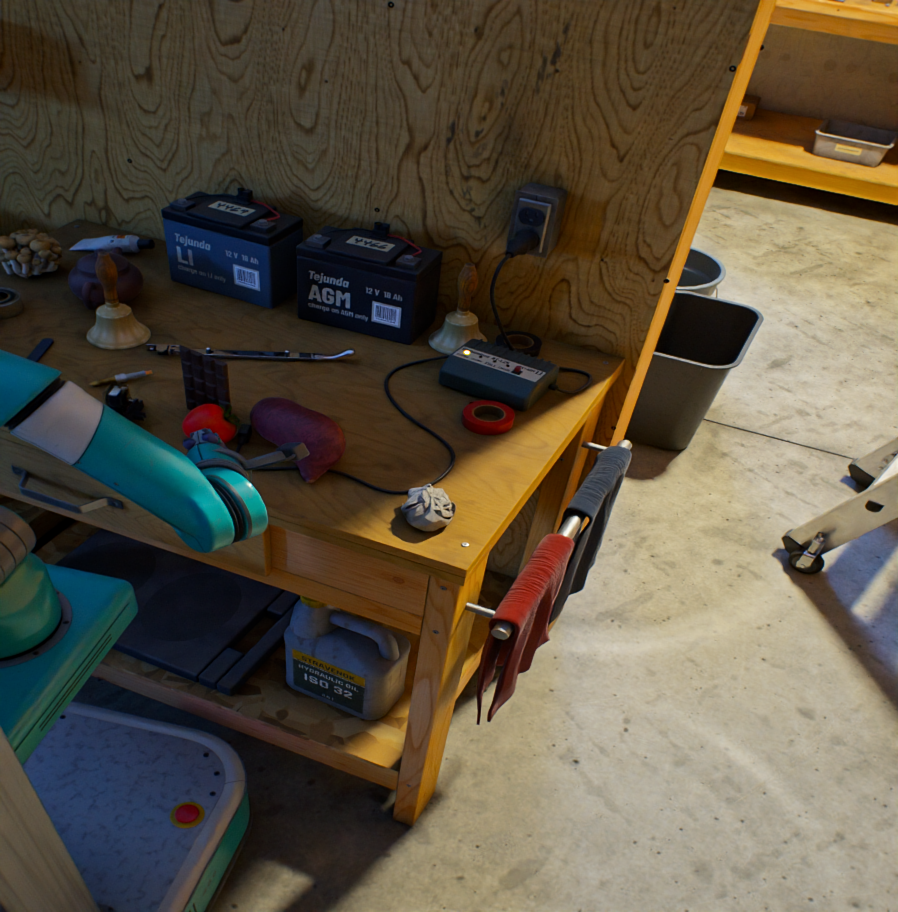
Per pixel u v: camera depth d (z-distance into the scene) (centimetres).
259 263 146.1
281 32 131.5
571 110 124.4
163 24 137.3
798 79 416.8
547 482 161.5
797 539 233.3
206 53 138.1
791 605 225.3
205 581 187.1
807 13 346.1
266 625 183.7
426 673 135.5
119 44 142.4
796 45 407.7
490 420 134.0
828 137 382.4
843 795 187.5
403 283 138.6
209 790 154.0
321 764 184.6
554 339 151.3
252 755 185.0
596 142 126.2
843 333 322.6
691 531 242.4
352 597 128.5
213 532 84.1
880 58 399.6
